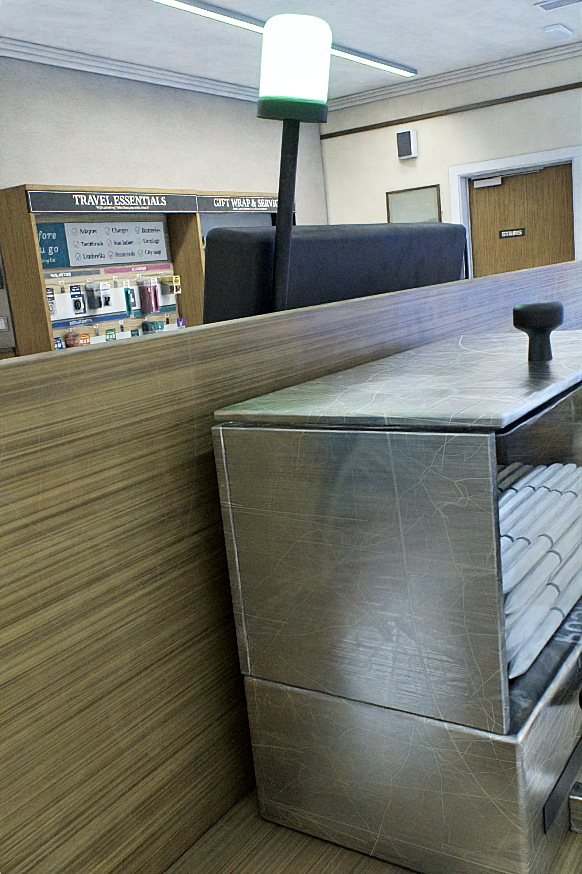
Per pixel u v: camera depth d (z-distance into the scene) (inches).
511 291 28.19
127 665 13.57
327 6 192.32
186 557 14.71
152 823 14.17
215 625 15.44
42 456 12.03
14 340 198.71
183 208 228.62
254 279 23.11
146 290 229.51
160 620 14.20
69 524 12.48
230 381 15.61
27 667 11.91
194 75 244.68
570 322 34.13
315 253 25.45
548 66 260.47
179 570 14.56
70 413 12.43
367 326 19.93
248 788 16.45
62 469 12.34
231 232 22.91
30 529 11.89
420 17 208.83
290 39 20.92
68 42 199.71
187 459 14.66
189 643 14.84
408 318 21.75
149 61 224.21
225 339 15.45
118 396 13.24
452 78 276.15
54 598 12.28
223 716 15.72
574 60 256.03
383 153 296.72
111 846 13.39
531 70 263.47
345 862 14.20
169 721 14.46
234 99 265.71
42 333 192.99
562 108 260.93
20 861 11.90
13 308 196.64
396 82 283.04
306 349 17.74
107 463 13.08
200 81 249.13
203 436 15.00
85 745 12.87
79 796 12.79
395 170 295.65
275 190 285.75
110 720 13.29
